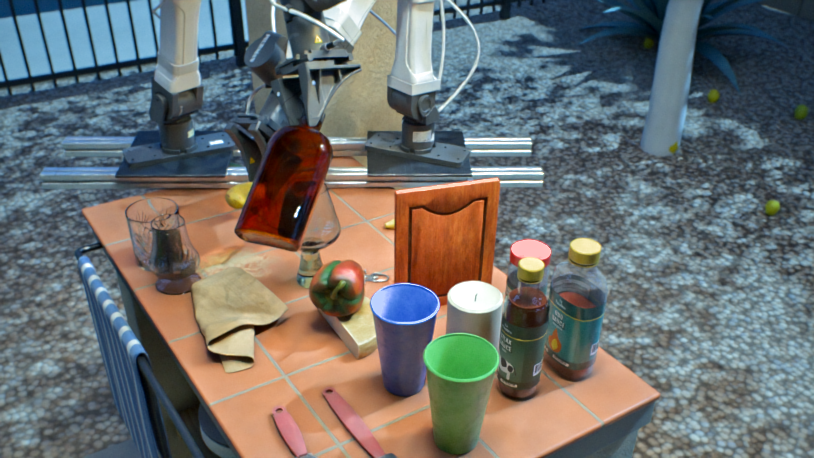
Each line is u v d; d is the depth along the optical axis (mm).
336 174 1541
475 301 1118
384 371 1075
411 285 1069
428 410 1070
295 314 1230
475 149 1686
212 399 1074
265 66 1247
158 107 1483
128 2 4083
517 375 1063
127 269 1313
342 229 1436
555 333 1106
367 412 1063
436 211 1163
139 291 1265
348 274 1142
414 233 1168
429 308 1065
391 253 1377
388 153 1600
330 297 1158
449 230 1184
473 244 1213
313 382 1107
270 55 1241
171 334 1181
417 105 1507
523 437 1036
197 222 1439
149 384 1247
